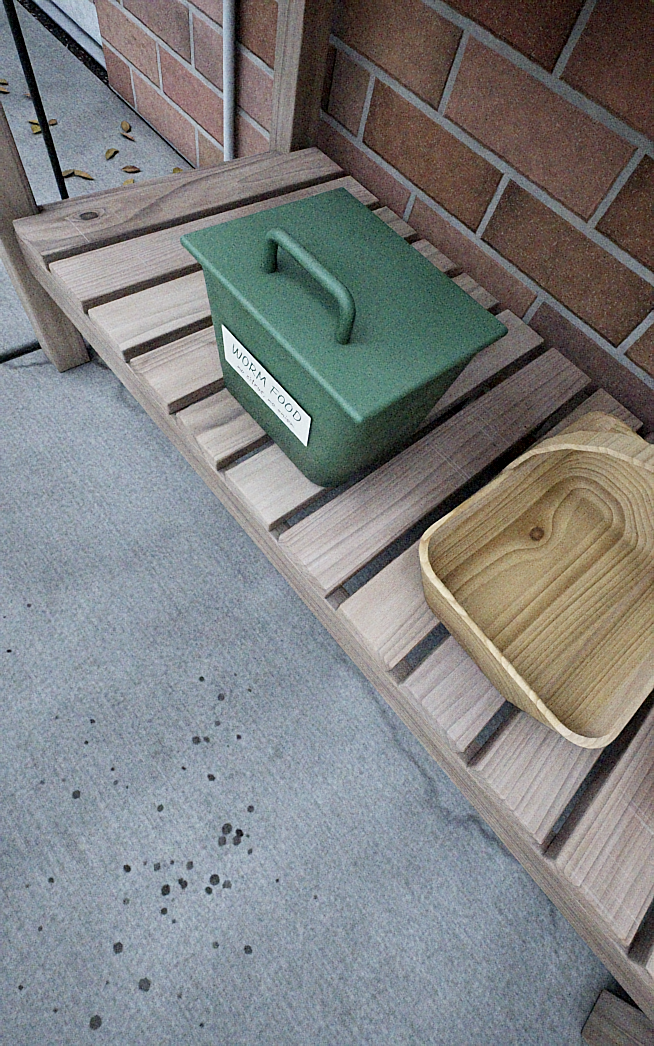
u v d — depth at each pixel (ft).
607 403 1.851
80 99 3.465
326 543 1.340
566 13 1.487
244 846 1.625
